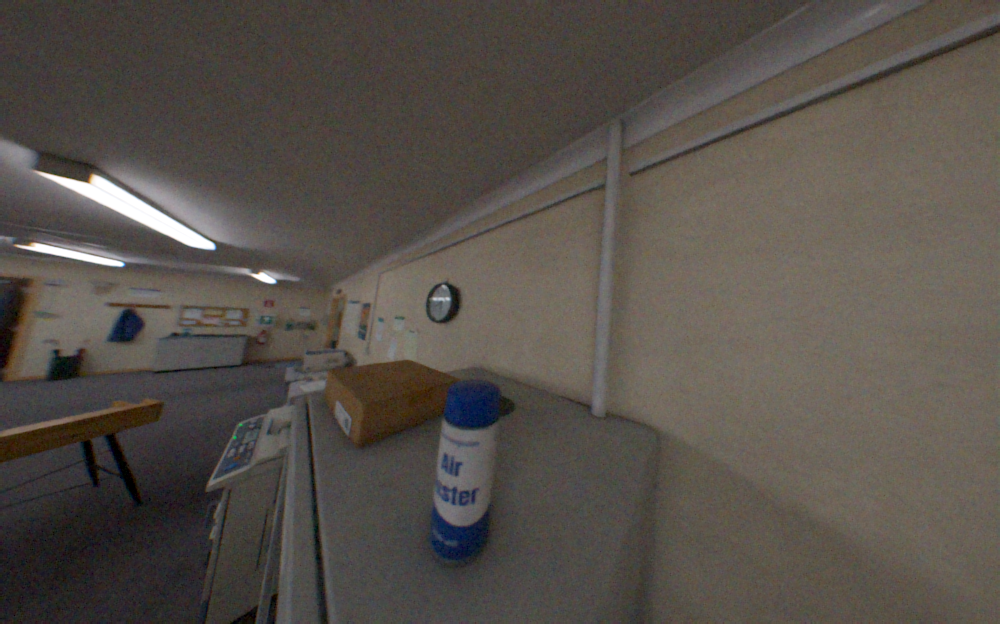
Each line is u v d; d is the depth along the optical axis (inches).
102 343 138.67
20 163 33.35
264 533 35.37
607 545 7.63
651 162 19.25
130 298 145.28
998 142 9.64
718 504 14.16
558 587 6.34
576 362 22.45
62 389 113.43
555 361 24.24
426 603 5.82
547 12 13.61
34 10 14.98
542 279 27.09
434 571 6.56
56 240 82.69
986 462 9.01
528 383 26.52
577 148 23.86
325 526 7.71
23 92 21.28
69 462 65.18
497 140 23.71
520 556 7.11
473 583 6.32
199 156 29.26
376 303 84.28
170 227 50.87
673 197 18.22
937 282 10.18
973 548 8.98
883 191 11.46
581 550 7.41
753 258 14.49
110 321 140.44
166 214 48.70
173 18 14.97
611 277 18.90
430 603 5.83
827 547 11.27
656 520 16.27
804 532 11.80
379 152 26.55
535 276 27.98
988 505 8.89
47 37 16.54
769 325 13.62
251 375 152.49
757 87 15.44
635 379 18.46
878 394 10.84
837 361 11.77
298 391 68.28
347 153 27.05
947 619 9.14
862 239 11.71
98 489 56.76
